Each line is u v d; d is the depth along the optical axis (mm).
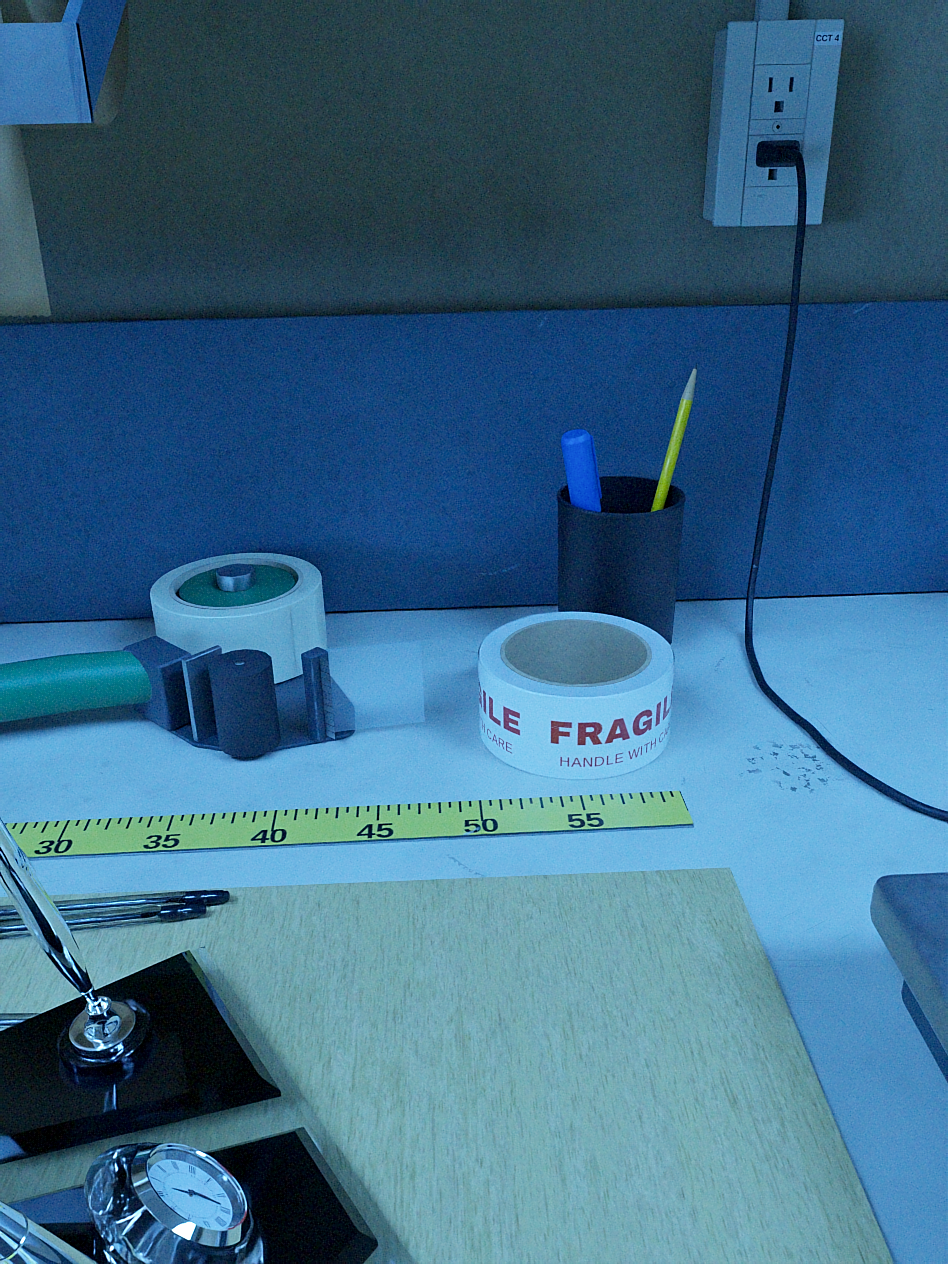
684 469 695
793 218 669
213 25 645
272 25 647
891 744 562
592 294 722
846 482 703
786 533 717
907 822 498
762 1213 317
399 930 433
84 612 721
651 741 543
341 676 645
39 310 434
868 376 673
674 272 718
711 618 711
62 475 680
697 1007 392
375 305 720
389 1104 355
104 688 573
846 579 733
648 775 539
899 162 694
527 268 713
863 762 546
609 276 718
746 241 711
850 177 697
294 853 486
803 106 641
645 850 483
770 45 627
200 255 701
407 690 627
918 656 654
